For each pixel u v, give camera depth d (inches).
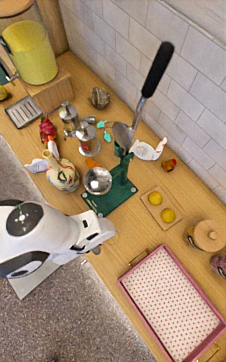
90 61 36.67
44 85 30.04
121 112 35.36
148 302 25.17
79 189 30.57
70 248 15.80
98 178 22.45
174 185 30.69
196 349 23.40
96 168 22.10
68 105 27.99
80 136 28.16
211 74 18.26
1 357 52.40
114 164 31.94
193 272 26.54
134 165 31.86
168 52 10.77
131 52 25.57
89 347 53.04
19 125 34.43
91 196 29.70
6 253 12.86
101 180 22.35
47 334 54.08
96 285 58.09
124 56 27.31
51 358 52.29
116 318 55.25
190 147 28.01
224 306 25.18
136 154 32.44
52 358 52.29
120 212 29.34
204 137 24.34
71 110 29.61
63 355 52.49
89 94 36.80
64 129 34.04
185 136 27.38
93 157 32.38
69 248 15.83
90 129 28.48
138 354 52.47
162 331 24.12
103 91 32.99
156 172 31.43
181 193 30.25
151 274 26.27
